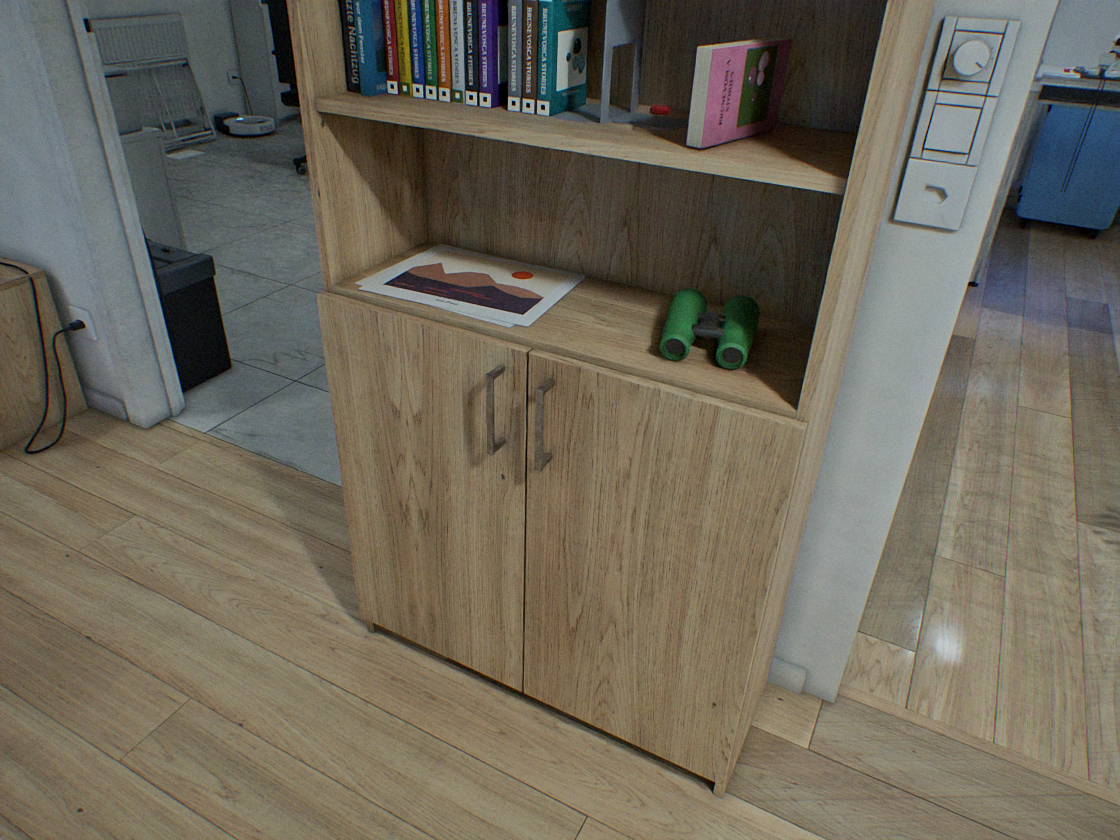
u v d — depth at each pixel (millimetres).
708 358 1121
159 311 2293
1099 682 1663
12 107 1989
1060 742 1535
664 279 1307
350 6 1138
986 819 1395
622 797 1408
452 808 1381
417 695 1579
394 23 1148
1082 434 2511
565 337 1163
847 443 1327
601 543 1242
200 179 4611
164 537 1955
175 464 2215
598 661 1372
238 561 1891
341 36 1172
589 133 1016
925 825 1382
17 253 2284
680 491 1123
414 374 1270
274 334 2927
